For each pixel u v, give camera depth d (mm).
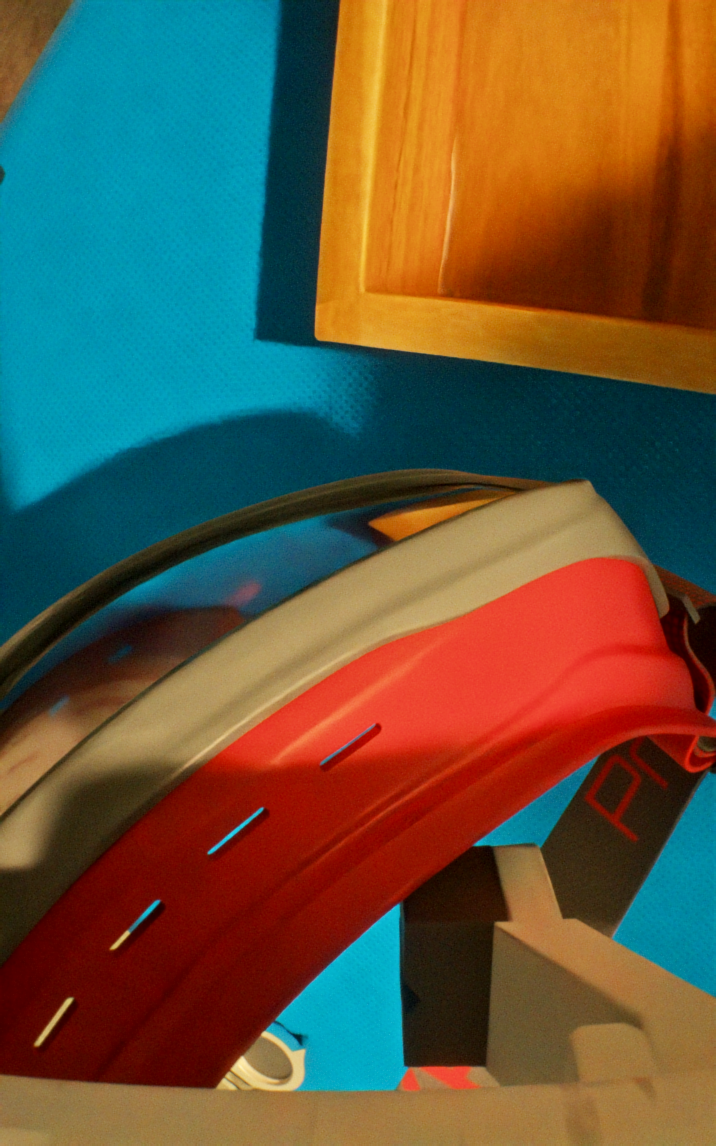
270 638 88
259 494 254
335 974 279
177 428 260
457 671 93
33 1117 51
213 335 250
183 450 260
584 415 217
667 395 209
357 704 89
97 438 271
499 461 227
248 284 243
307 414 244
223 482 257
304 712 88
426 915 88
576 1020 77
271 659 87
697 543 213
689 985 74
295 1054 283
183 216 246
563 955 80
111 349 262
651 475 214
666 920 233
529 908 88
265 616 89
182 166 243
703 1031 68
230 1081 296
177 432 260
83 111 251
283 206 235
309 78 225
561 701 101
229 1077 299
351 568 92
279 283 240
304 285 237
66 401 272
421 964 88
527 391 221
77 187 256
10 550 292
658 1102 52
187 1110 52
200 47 234
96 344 264
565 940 83
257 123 232
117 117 247
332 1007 282
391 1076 280
